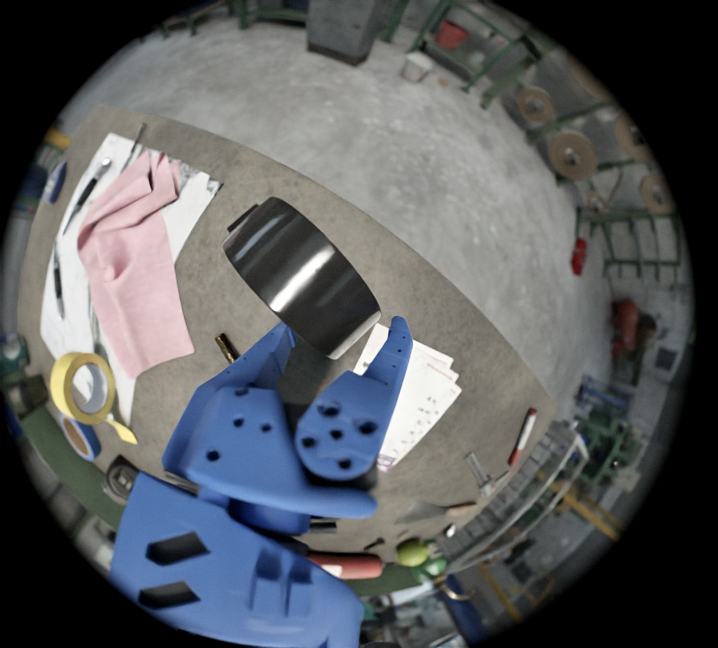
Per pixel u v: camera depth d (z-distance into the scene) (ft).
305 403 0.643
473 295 3.849
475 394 0.766
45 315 0.349
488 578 4.491
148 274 0.463
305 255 0.259
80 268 0.402
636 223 2.382
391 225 3.372
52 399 0.391
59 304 0.361
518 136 3.535
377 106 2.927
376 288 0.626
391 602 6.500
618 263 4.441
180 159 0.448
